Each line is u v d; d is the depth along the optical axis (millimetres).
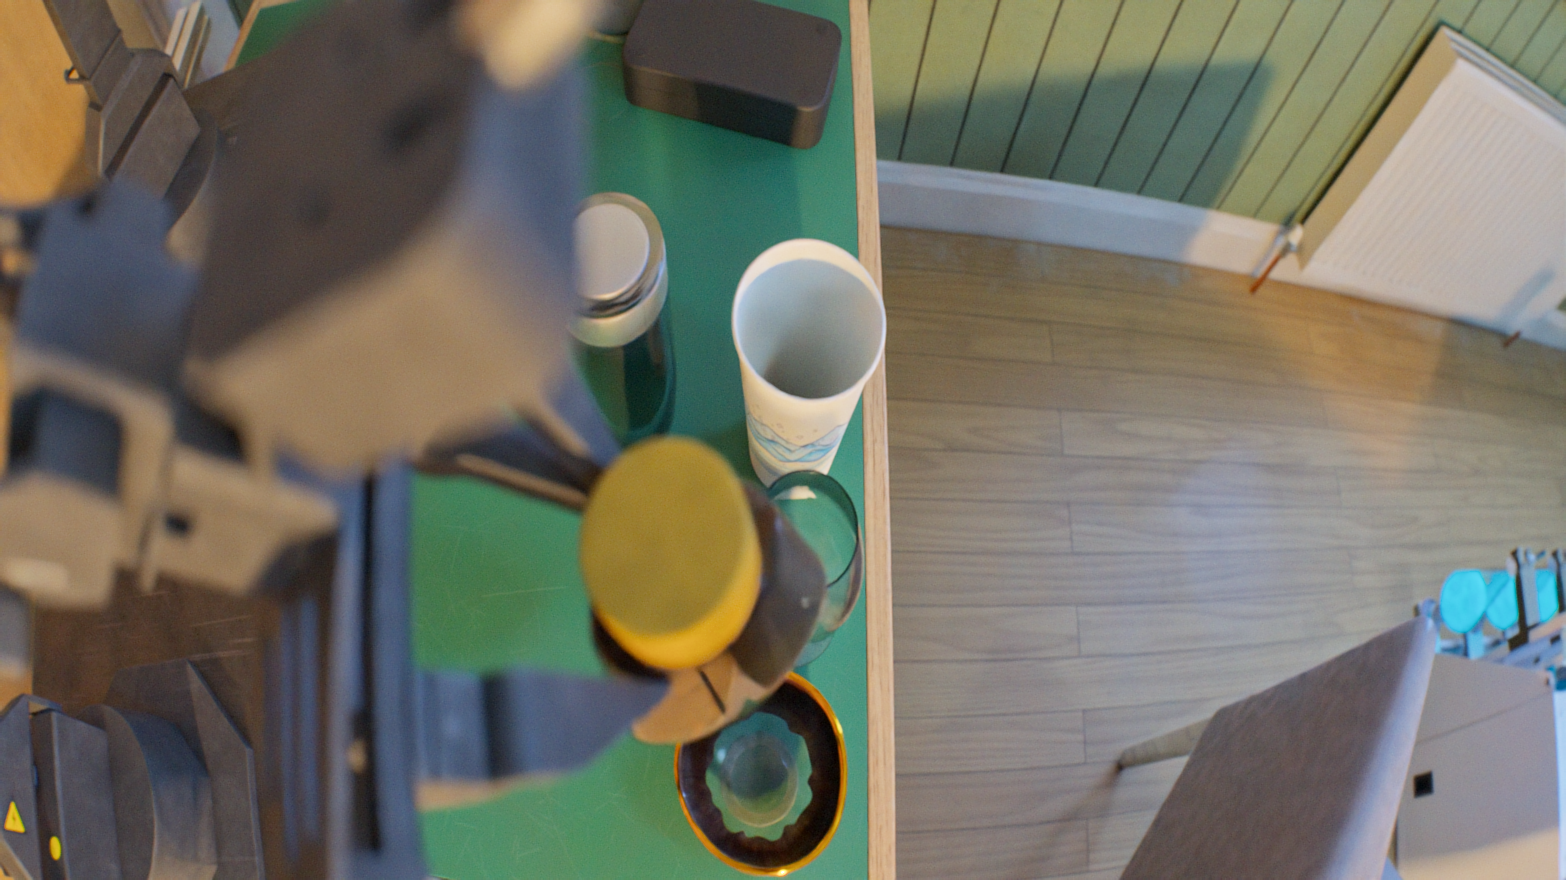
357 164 73
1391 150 1125
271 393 74
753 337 526
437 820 496
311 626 133
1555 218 1146
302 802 120
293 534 123
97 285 91
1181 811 848
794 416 471
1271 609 1343
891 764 540
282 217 74
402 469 155
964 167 1419
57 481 78
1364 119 1189
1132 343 1503
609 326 444
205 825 408
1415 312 1640
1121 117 1285
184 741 432
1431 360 1596
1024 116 1305
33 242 97
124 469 91
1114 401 1456
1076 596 1325
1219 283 1579
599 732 178
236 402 74
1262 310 1570
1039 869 1170
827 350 558
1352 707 619
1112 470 1408
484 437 209
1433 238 1288
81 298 87
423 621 541
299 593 134
